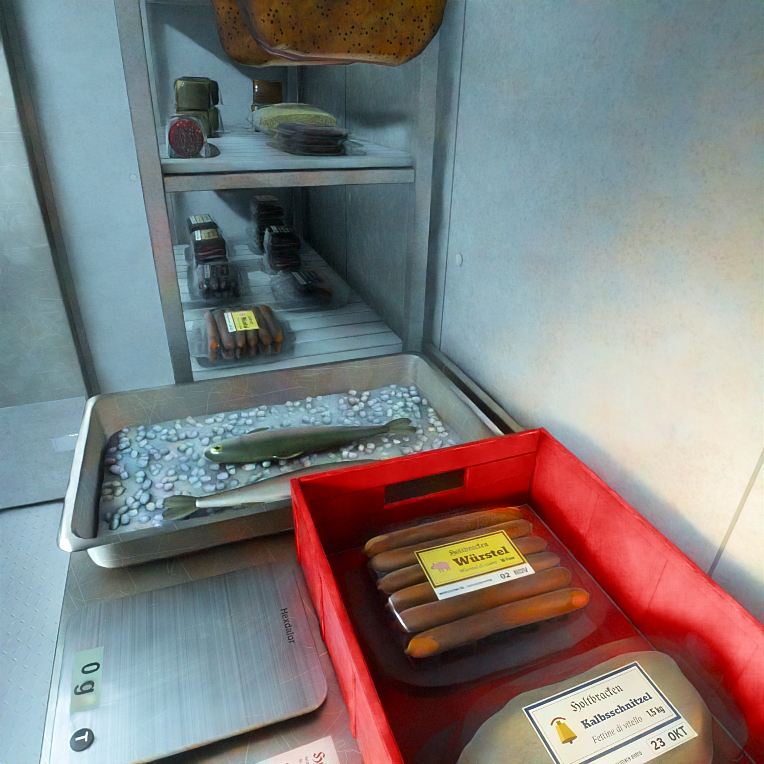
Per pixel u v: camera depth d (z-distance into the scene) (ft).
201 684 1.464
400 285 3.759
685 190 1.537
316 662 1.537
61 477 6.217
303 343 3.552
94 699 1.408
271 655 1.552
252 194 5.903
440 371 2.848
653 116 1.597
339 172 2.722
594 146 1.849
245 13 1.335
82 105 4.970
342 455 2.439
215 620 1.651
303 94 5.501
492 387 2.774
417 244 3.043
